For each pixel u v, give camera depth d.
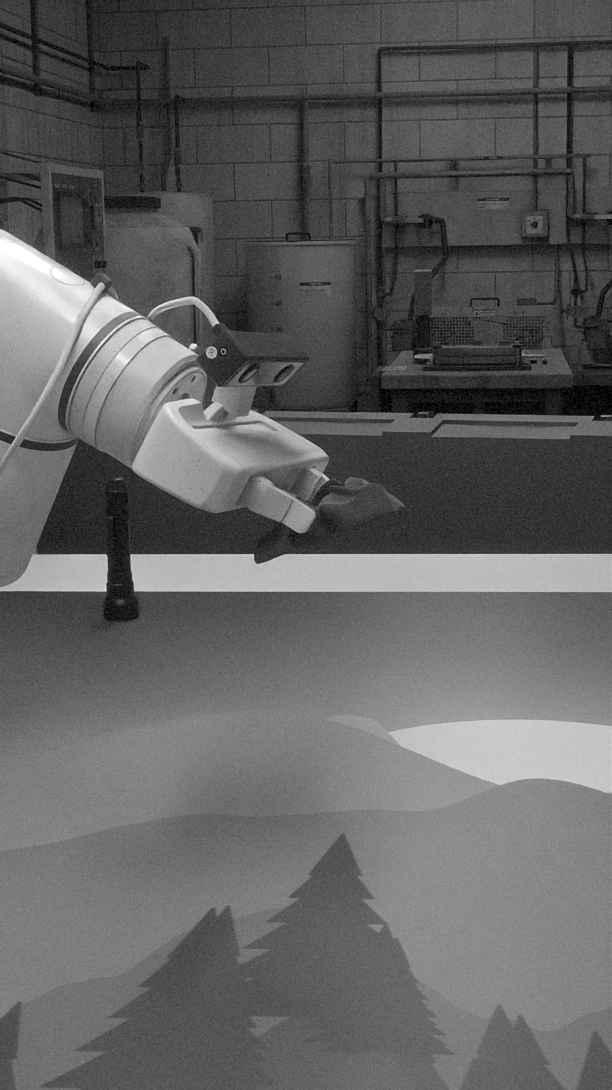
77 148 8.793
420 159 9.081
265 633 1.642
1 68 7.212
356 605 1.758
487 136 9.101
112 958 0.910
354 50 9.100
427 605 1.752
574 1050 0.799
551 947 0.914
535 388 4.585
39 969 0.898
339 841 1.078
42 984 0.880
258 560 1.151
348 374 8.931
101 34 9.242
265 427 1.257
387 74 9.103
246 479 1.118
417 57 9.068
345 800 1.155
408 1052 0.800
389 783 1.189
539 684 1.441
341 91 9.147
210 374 1.130
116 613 1.703
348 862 1.042
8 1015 0.845
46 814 1.138
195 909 0.974
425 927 0.943
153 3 9.179
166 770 1.227
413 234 9.183
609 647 1.563
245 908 0.974
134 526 2.549
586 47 8.958
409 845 1.069
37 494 1.260
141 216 7.555
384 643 1.594
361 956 0.906
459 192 9.113
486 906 0.970
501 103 9.061
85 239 6.893
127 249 7.411
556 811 1.126
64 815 1.136
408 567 1.956
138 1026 0.831
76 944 0.928
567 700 1.390
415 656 1.543
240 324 9.444
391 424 2.421
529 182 9.119
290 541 1.146
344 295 8.835
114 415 1.174
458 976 0.880
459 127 9.109
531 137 9.075
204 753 1.266
